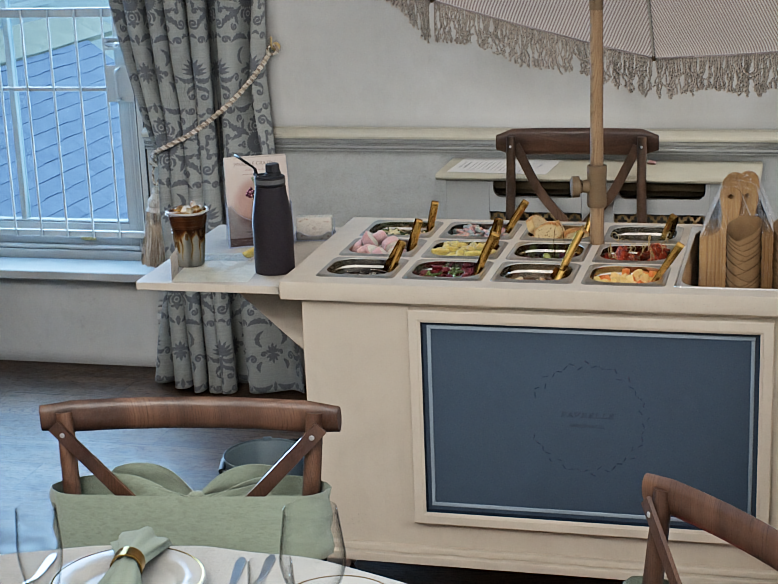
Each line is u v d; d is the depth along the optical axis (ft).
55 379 17.774
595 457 11.267
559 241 12.207
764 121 15.372
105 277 17.506
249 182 12.676
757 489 10.969
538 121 15.916
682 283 10.943
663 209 15.097
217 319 16.796
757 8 13.007
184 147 16.338
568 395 11.191
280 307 12.502
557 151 15.215
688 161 15.595
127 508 8.062
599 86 11.745
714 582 11.221
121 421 8.230
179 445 15.684
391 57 16.109
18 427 16.345
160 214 16.750
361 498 11.828
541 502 11.463
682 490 6.866
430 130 16.174
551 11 13.814
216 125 16.476
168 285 11.726
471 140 16.056
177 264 11.972
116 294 17.936
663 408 11.046
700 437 11.037
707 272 11.830
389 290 11.221
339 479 11.831
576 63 15.666
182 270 12.041
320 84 16.370
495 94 15.949
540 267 11.584
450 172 15.525
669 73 14.046
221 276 11.833
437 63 16.009
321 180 16.650
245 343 16.892
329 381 11.634
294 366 16.918
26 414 16.711
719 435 10.999
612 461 11.244
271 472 8.054
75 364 18.262
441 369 11.374
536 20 13.953
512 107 15.942
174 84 16.232
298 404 8.081
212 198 16.456
